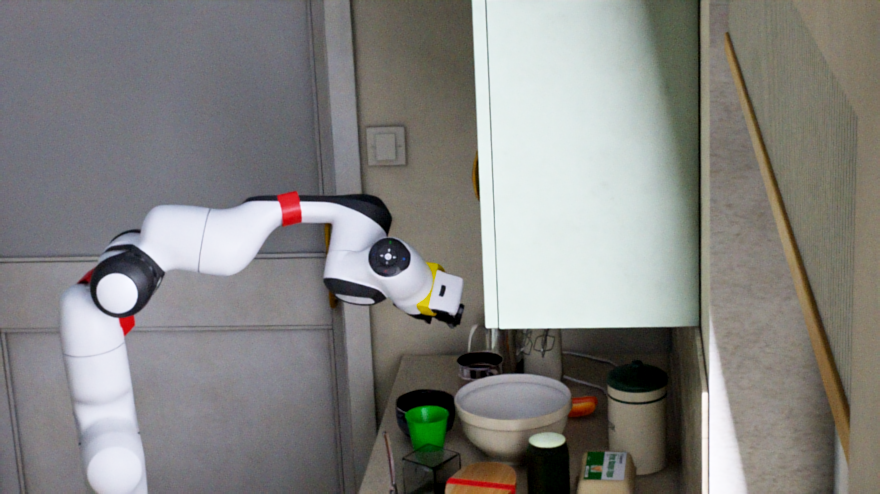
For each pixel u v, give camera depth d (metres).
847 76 0.782
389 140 3.723
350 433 4.259
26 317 4.258
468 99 3.692
